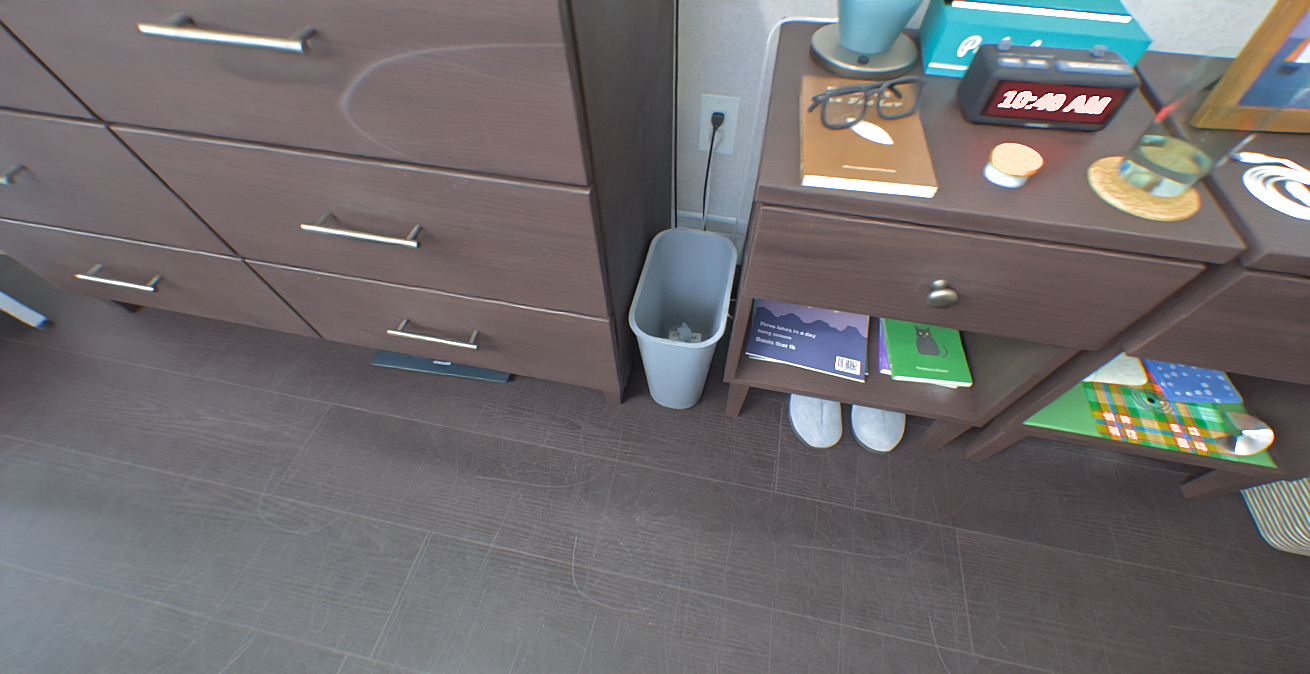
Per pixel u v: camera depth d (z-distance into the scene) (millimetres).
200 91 513
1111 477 907
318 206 629
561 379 894
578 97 443
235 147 571
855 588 797
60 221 792
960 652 747
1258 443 759
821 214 508
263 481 894
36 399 989
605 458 923
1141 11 677
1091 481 903
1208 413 807
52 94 561
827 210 500
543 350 819
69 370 1029
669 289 1004
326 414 973
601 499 879
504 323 773
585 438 946
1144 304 517
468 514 862
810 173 479
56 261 916
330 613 773
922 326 879
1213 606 785
